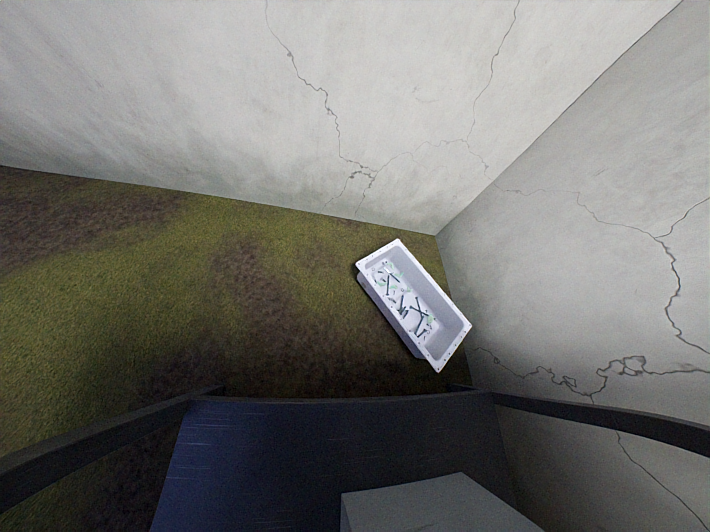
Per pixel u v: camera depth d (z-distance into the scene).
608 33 0.370
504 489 0.416
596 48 0.394
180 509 0.285
